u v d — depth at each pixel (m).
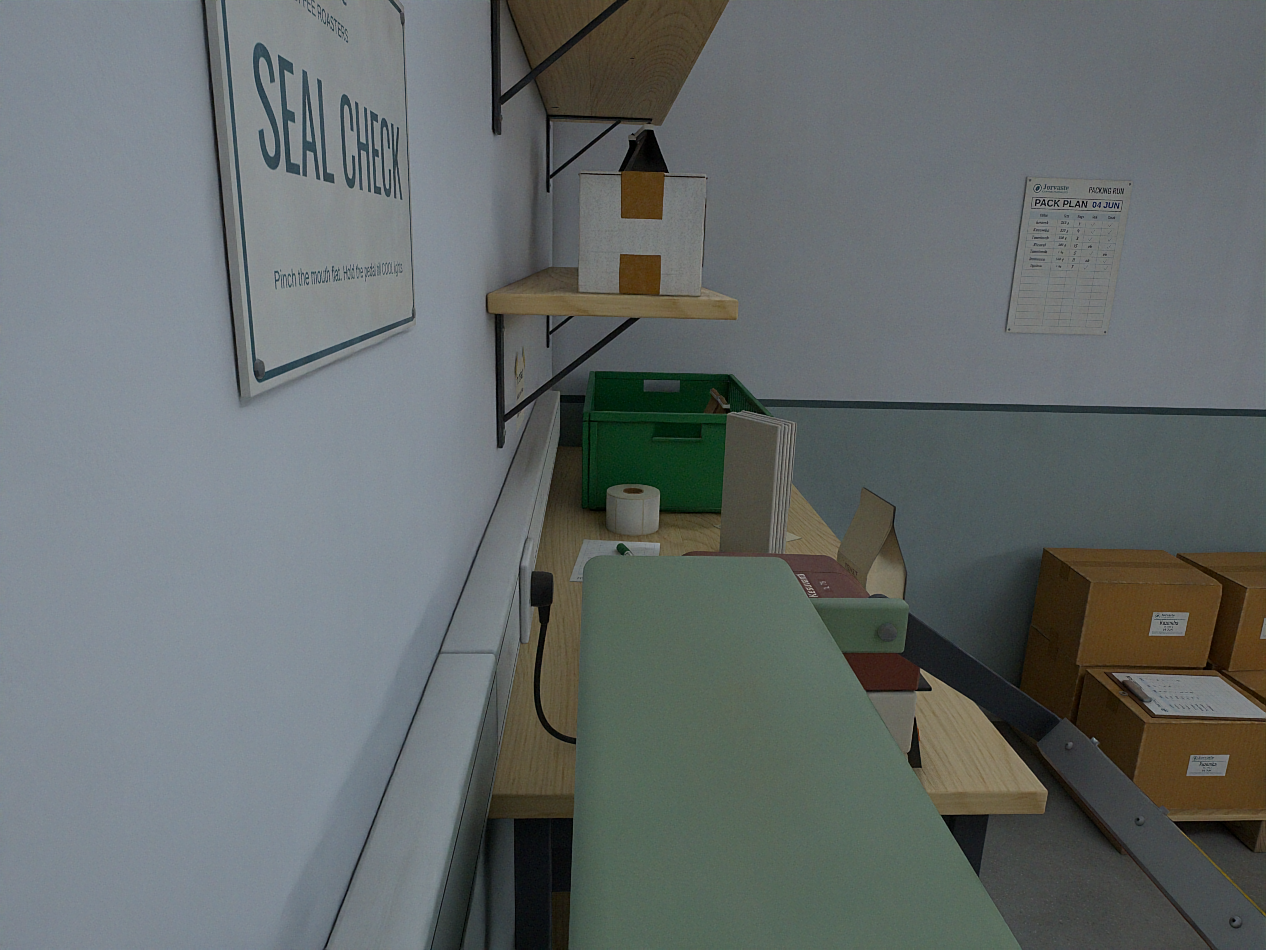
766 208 2.269
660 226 0.913
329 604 0.372
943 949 0.281
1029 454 2.488
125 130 0.205
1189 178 2.304
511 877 1.300
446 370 0.659
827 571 1.009
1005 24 2.179
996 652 2.653
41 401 0.175
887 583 1.143
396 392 0.493
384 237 0.441
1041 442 2.480
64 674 0.184
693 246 0.918
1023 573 2.587
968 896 0.305
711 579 0.593
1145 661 2.319
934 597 2.593
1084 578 2.288
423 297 0.566
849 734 0.406
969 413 2.446
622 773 0.371
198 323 0.245
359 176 0.393
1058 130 2.254
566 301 0.891
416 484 0.553
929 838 0.335
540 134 1.710
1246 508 2.568
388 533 0.479
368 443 0.433
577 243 2.268
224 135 0.251
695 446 1.769
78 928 0.190
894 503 2.506
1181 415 2.480
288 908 0.326
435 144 0.600
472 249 0.789
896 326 2.369
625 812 0.345
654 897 0.300
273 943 0.310
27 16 0.169
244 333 0.267
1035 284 2.354
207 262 0.250
